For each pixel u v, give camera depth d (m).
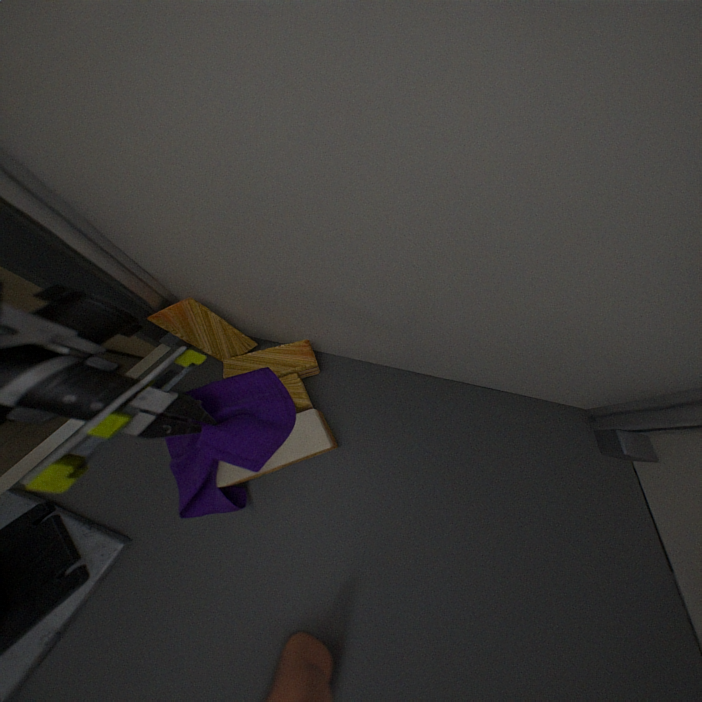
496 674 0.197
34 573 0.229
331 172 0.142
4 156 0.196
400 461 0.308
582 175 0.113
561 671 0.198
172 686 0.196
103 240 0.273
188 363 0.244
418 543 0.253
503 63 0.089
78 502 0.283
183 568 0.243
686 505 0.242
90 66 0.126
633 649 0.205
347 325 0.313
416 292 0.218
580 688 0.192
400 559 0.245
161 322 0.321
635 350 0.211
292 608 0.224
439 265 0.183
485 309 0.214
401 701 0.190
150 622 0.219
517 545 0.251
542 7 0.077
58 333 0.170
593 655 0.203
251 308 0.345
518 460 0.306
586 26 0.078
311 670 0.175
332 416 0.350
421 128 0.113
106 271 0.285
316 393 0.376
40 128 0.168
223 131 0.137
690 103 0.086
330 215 0.169
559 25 0.079
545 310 0.196
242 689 0.195
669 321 0.174
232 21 0.098
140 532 0.263
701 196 0.108
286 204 0.171
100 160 0.179
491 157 0.116
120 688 0.196
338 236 0.184
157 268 0.311
